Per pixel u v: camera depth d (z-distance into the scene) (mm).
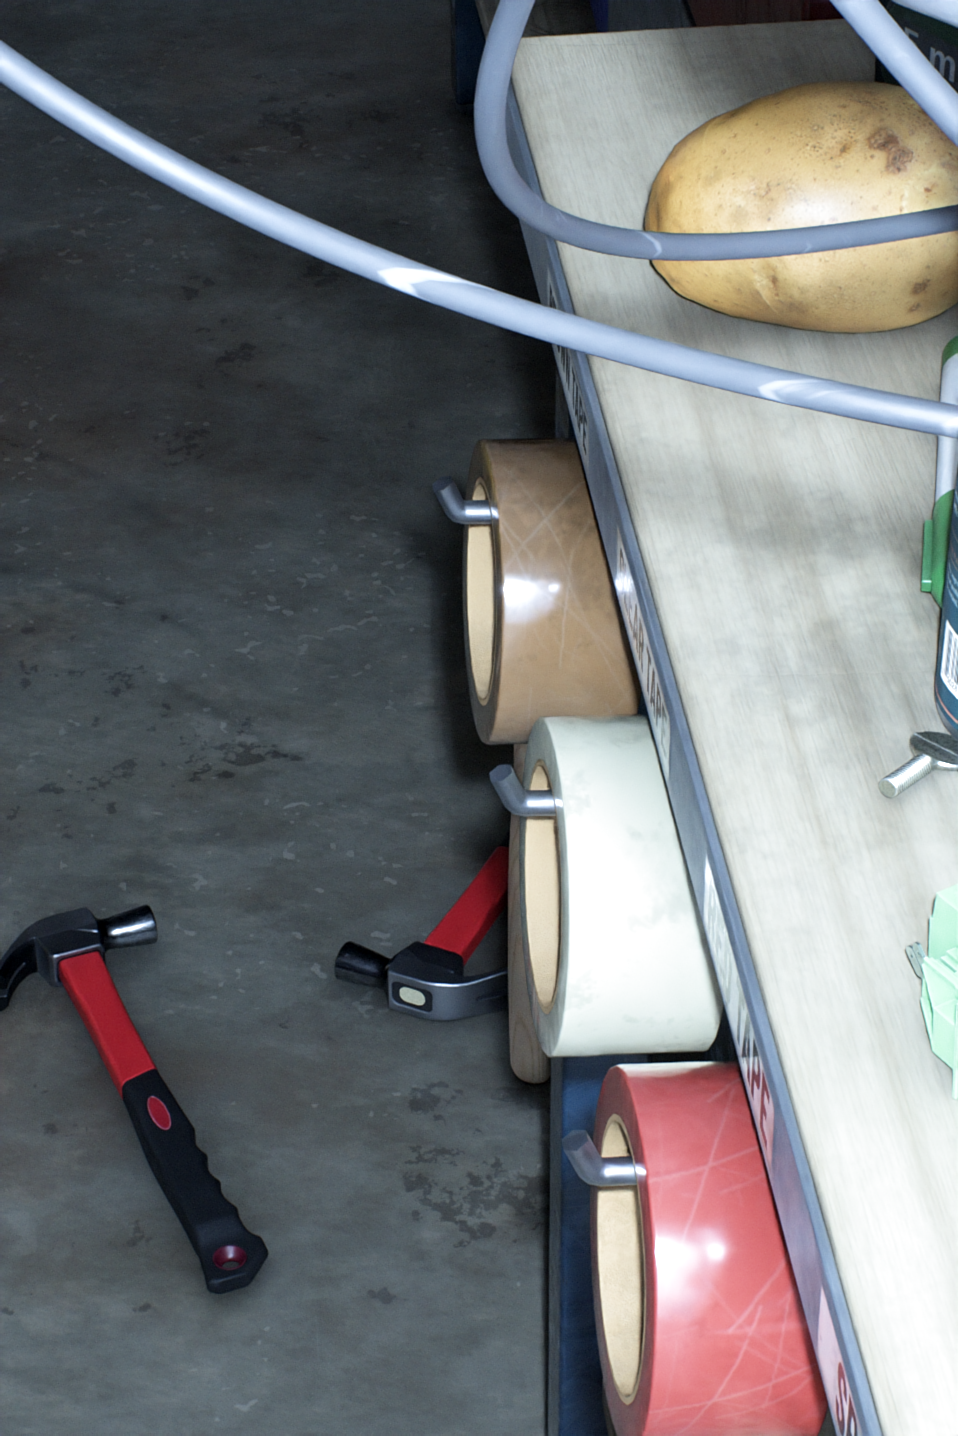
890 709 1004
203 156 3145
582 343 512
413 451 2760
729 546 1070
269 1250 2075
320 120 3199
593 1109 1601
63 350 2883
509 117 1305
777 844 956
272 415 2803
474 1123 2159
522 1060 2177
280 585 2616
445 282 511
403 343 2889
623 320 1176
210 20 3361
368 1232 2086
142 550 2653
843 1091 879
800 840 958
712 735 995
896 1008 904
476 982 2219
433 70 3276
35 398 2825
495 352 2877
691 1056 2206
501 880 2308
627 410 1131
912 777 971
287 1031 2226
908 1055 889
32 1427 1967
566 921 1062
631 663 1197
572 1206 1635
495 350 2880
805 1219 855
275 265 2991
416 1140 2148
